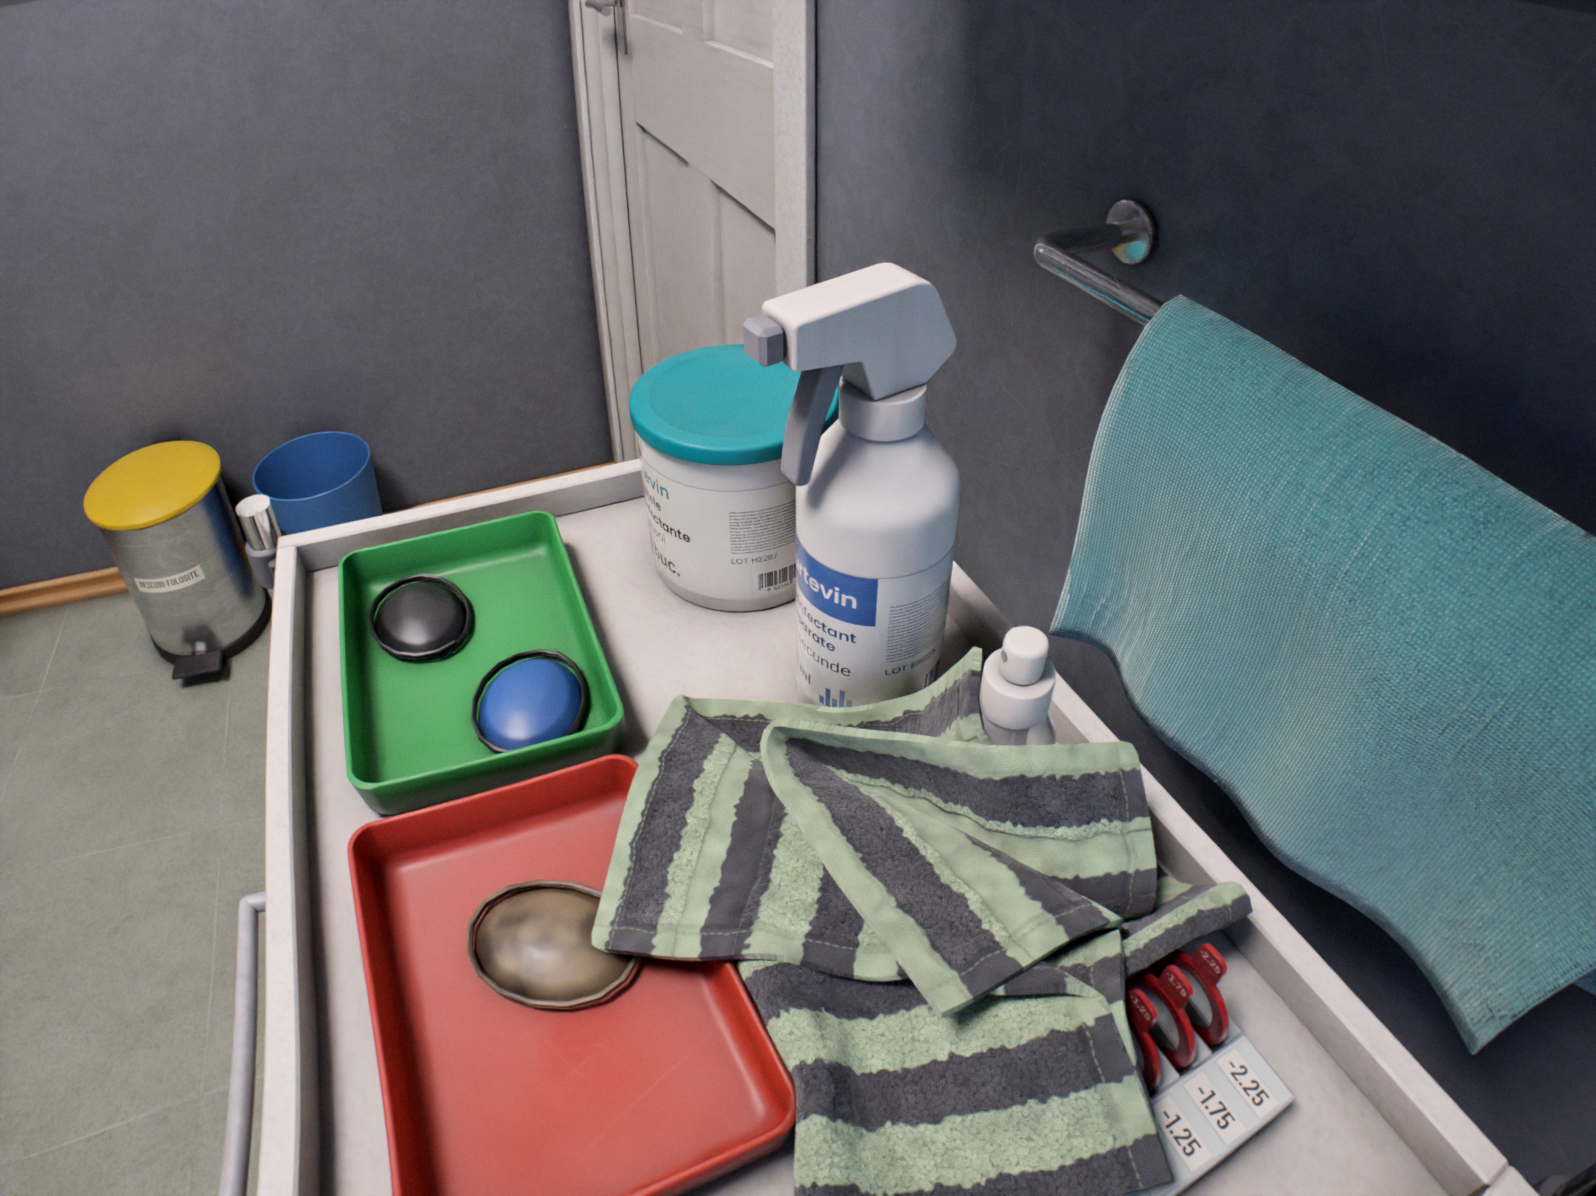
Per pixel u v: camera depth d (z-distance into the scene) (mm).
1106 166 421
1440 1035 288
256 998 313
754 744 387
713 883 295
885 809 310
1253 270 349
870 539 333
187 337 1459
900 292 313
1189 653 303
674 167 1376
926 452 341
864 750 336
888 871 283
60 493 1448
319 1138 224
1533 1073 254
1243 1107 219
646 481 465
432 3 1420
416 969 280
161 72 1270
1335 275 311
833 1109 215
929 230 587
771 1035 246
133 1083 794
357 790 333
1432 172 264
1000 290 525
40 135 1215
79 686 1329
